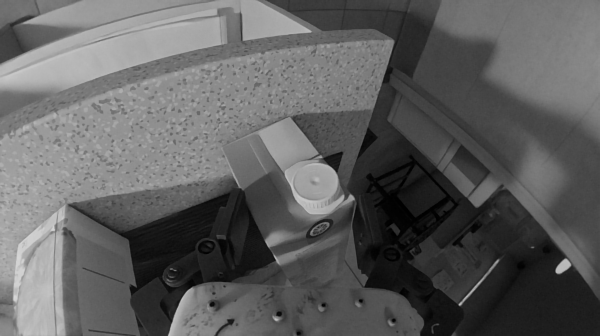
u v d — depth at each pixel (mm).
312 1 958
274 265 450
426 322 104
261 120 193
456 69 1114
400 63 1414
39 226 135
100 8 518
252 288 97
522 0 700
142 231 204
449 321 96
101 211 166
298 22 298
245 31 462
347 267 668
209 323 82
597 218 663
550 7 615
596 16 474
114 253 168
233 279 396
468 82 1082
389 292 97
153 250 231
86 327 102
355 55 191
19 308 98
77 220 145
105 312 124
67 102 108
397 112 1810
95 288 128
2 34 355
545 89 762
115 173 152
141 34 353
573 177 742
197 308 87
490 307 4006
